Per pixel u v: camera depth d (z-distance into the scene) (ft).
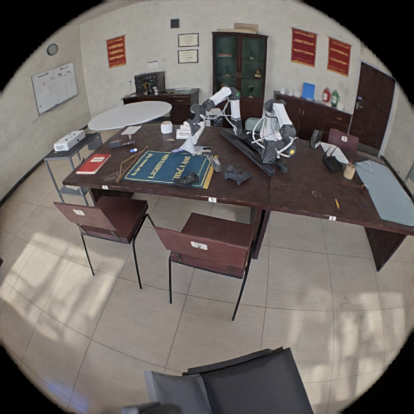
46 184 9.051
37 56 6.817
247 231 4.516
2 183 7.813
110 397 3.081
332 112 9.605
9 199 8.386
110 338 4.208
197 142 5.651
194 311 4.842
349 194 4.066
